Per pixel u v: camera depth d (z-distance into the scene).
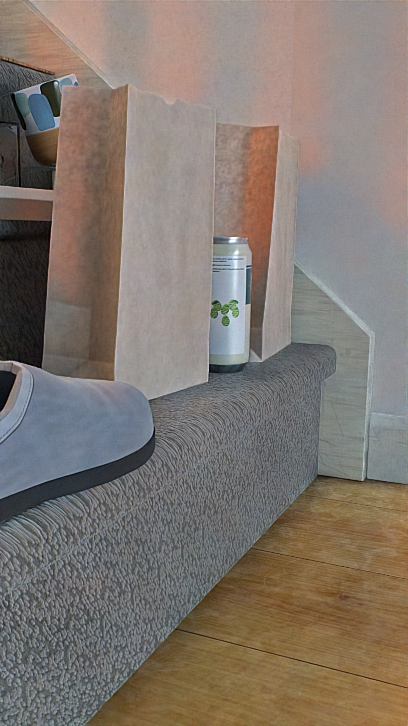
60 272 0.698
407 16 0.978
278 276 0.971
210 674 0.610
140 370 0.702
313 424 1.050
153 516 0.618
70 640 0.518
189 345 0.769
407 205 1.015
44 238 0.821
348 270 1.062
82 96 0.672
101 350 0.686
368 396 1.056
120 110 0.641
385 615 0.706
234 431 0.715
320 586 0.761
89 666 0.545
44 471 0.441
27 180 1.142
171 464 0.594
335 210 1.056
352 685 0.598
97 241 0.685
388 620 0.697
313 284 1.054
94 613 0.545
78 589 0.522
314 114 1.047
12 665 0.460
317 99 1.042
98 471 0.476
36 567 0.439
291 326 1.077
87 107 0.672
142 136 0.666
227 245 0.819
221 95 1.097
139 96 0.655
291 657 0.635
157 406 0.690
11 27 1.187
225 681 0.601
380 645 0.656
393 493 1.028
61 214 0.690
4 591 0.414
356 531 0.899
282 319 1.020
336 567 0.804
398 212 1.022
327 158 1.049
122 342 0.675
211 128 0.753
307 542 0.866
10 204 0.731
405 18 0.979
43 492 0.443
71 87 0.673
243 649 0.646
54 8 1.186
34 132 0.987
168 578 0.656
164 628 0.657
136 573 0.600
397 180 1.016
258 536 0.872
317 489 1.039
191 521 0.691
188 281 0.751
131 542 0.587
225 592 0.746
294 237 1.038
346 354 1.050
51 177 1.196
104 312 0.676
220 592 0.746
